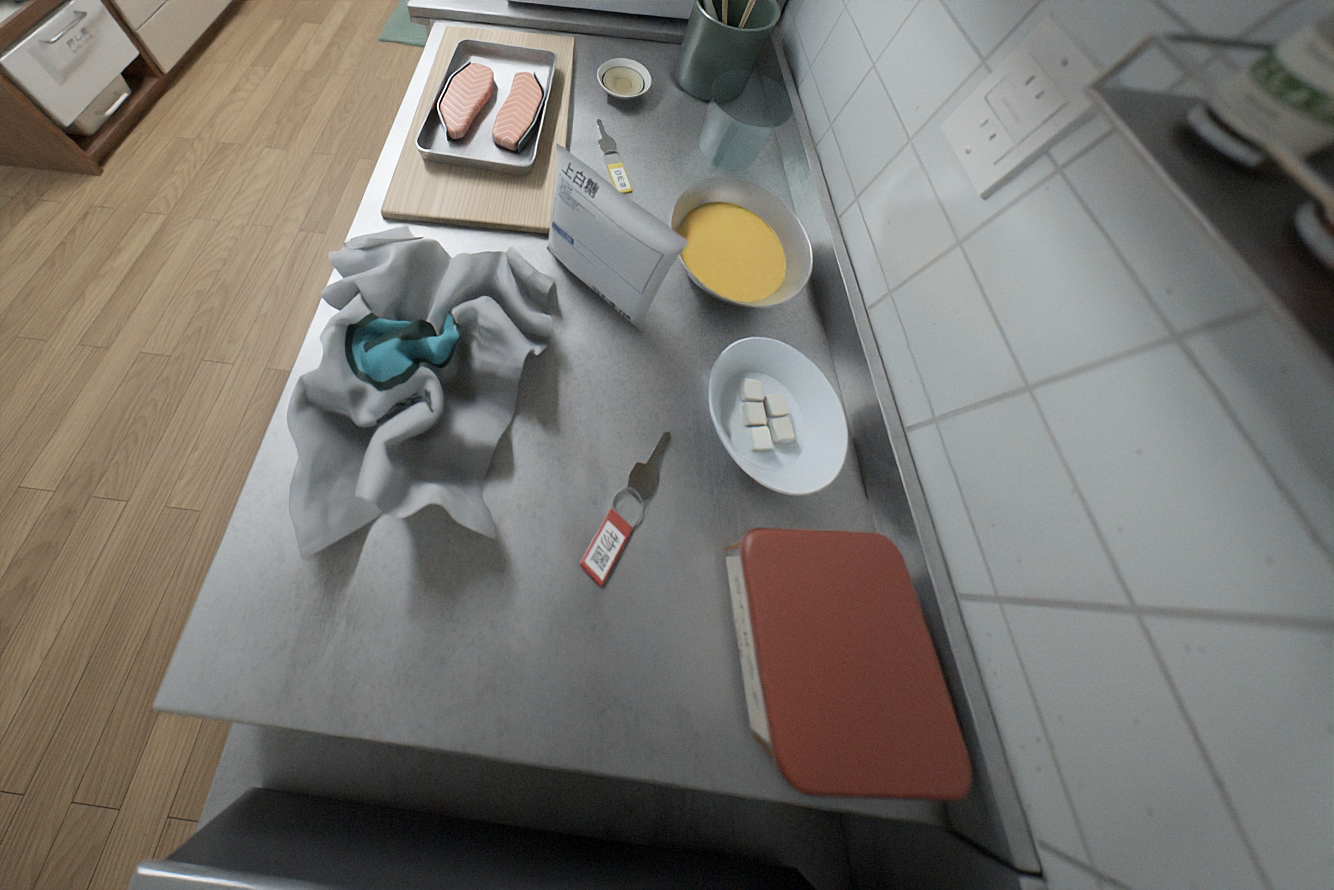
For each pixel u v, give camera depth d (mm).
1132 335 271
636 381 495
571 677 363
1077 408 294
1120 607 263
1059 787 282
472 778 436
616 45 831
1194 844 226
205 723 835
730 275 542
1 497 1012
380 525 413
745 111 746
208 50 1897
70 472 1044
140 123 1653
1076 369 297
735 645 378
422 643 371
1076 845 271
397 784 432
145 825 767
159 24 1647
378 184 630
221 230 1418
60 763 801
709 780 336
